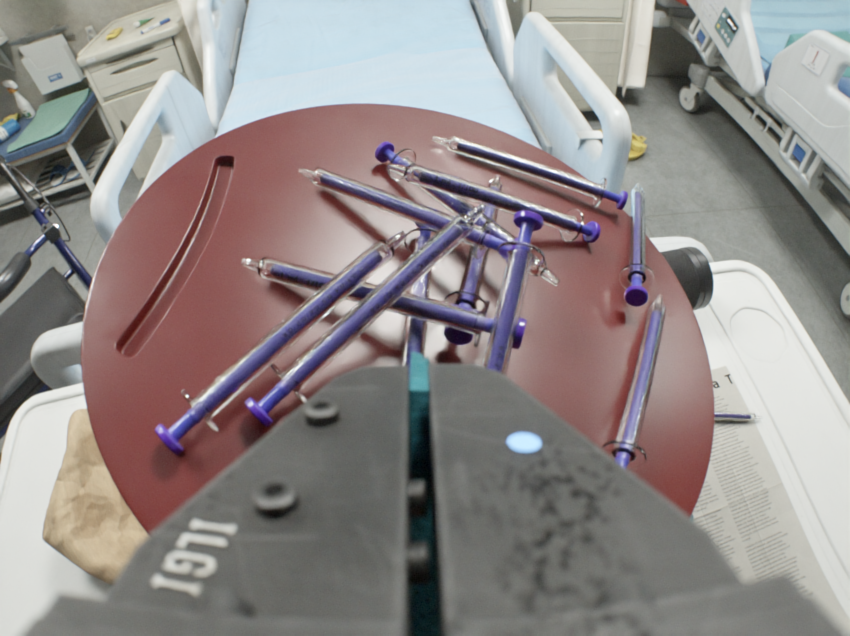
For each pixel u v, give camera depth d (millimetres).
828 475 357
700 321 470
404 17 1577
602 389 190
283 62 1515
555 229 239
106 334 157
